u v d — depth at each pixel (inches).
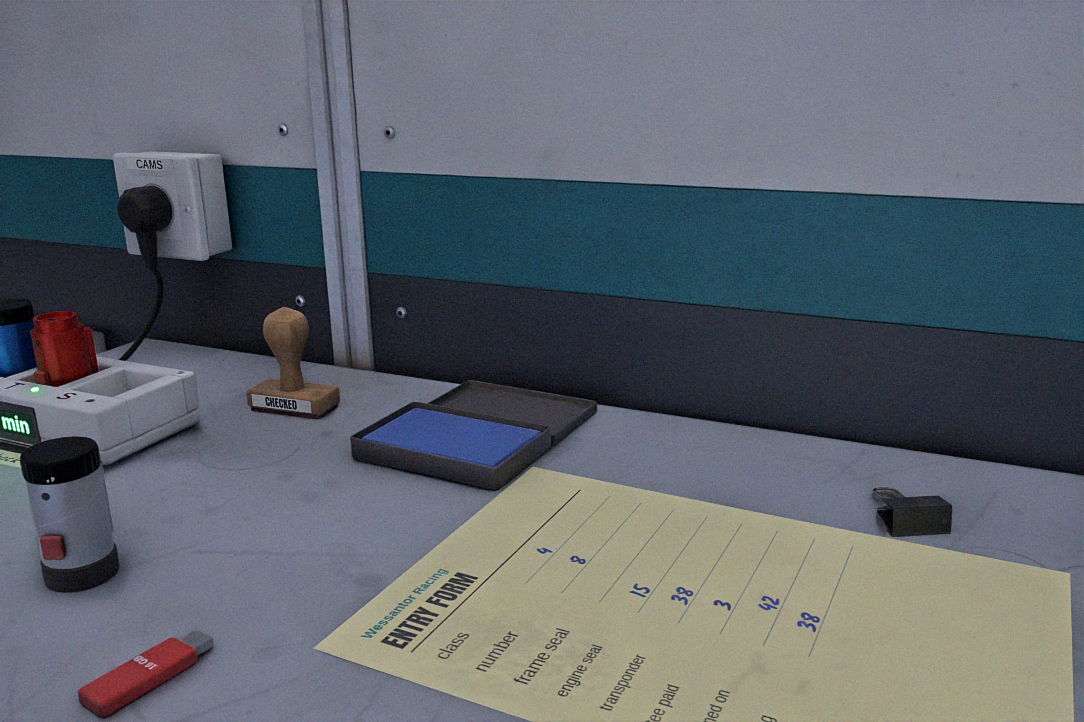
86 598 18.30
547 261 27.37
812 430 25.53
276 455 24.57
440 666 16.09
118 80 32.14
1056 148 21.21
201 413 27.49
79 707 15.27
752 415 26.12
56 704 15.35
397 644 16.69
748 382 25.89
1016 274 22.31
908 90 22.12
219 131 30.97
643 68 24.56
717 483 22.59
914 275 23.27
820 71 22.80
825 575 18.62
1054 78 20.84
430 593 18.22
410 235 29.07
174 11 30.31
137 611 17.85
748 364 25.74
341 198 29.83
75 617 17.70
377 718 14.90
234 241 32.09
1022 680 15.47
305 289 31.42
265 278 32.00
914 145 22.41
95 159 33.70
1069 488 22.03
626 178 25.63
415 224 28.87
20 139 34.96
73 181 34.46
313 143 29.56
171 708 15.21
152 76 31.47
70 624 17.48
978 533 20.12
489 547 19.84
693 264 25.55
